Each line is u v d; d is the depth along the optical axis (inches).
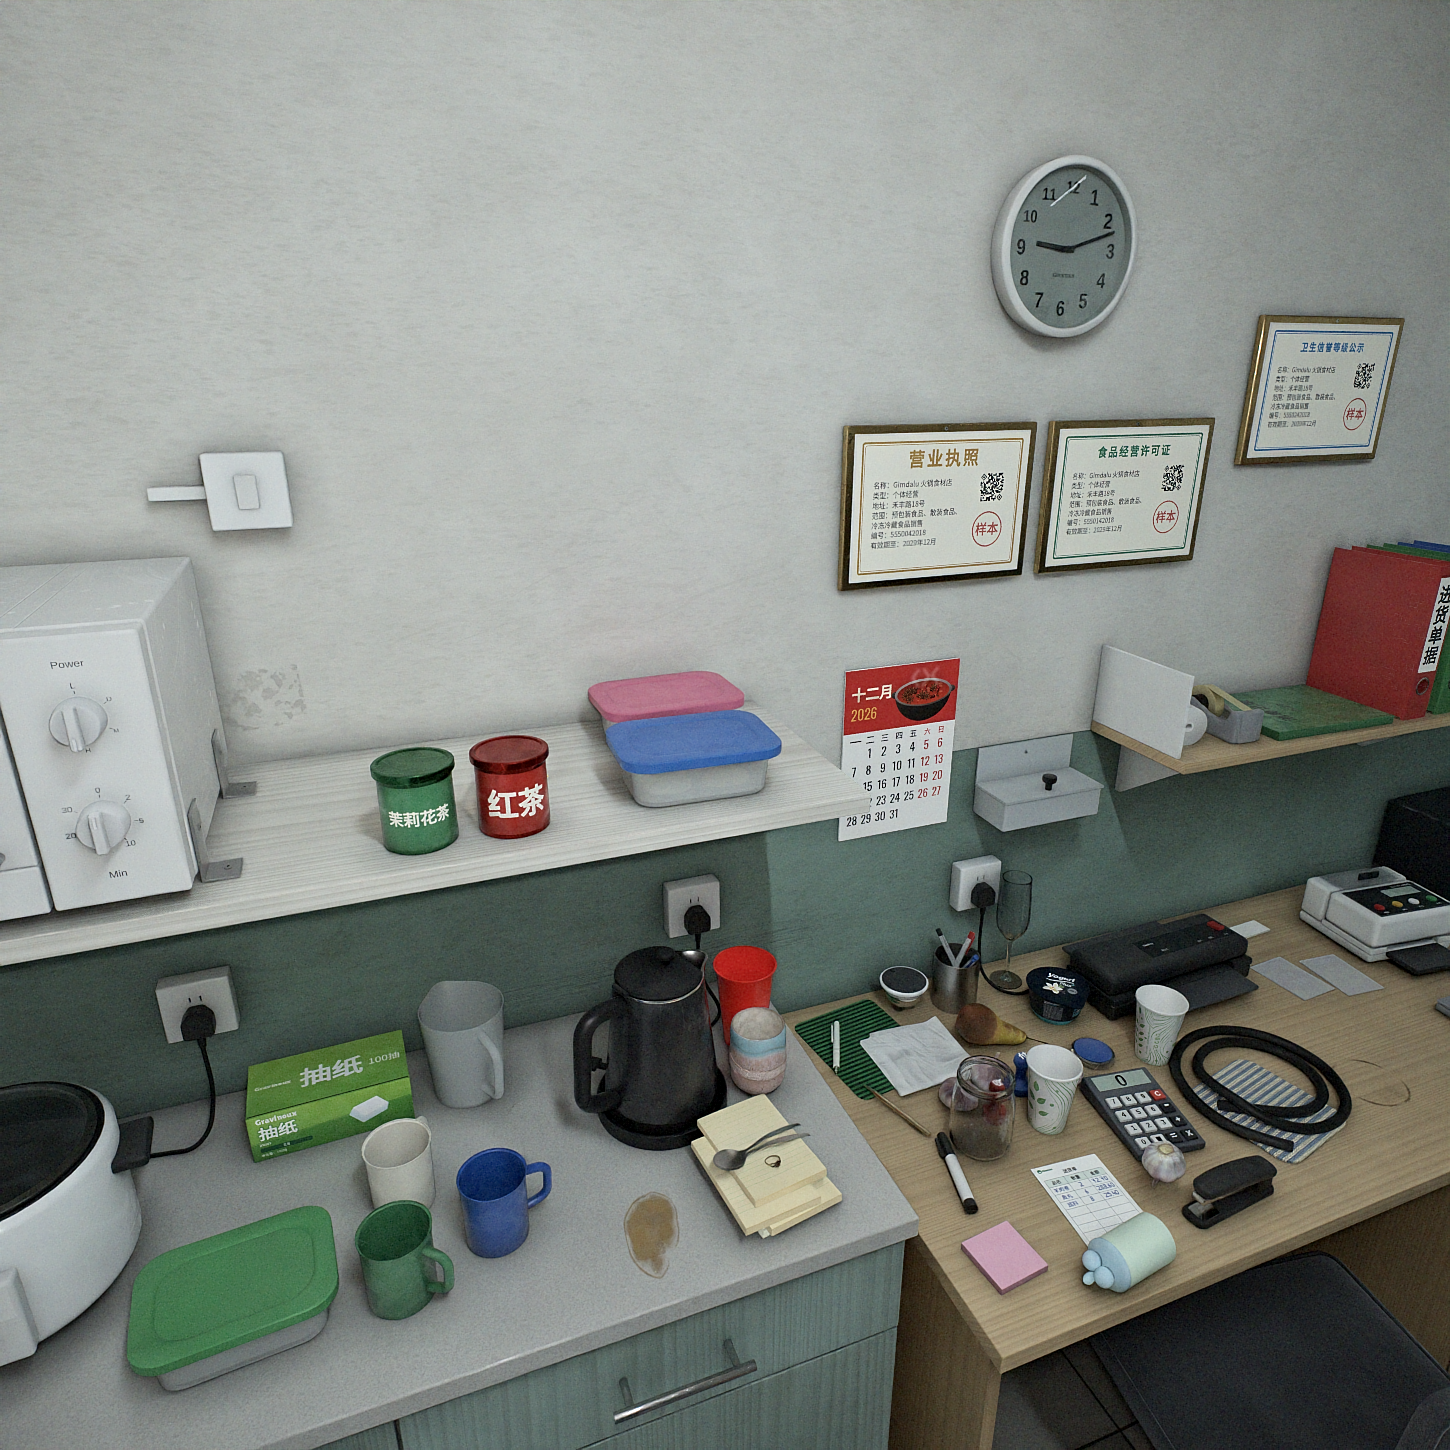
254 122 40.79
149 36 38.70
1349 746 80.27
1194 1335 56.46
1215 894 80.07
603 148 45.90
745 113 47.69
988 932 71.88
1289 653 74.09
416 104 42.66
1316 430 66.99
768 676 58.22
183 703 38.65
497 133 44.13
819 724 60.63
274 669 47.96
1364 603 70.21
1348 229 63.32
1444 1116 57.86
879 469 55.79
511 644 51.90
